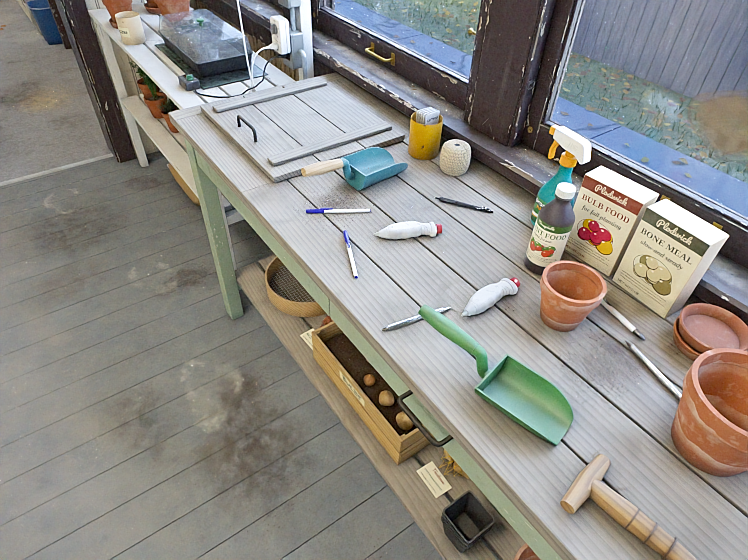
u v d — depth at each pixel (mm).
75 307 2098
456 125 1378
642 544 670
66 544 1446
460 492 1386
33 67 3829
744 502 714
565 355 894
